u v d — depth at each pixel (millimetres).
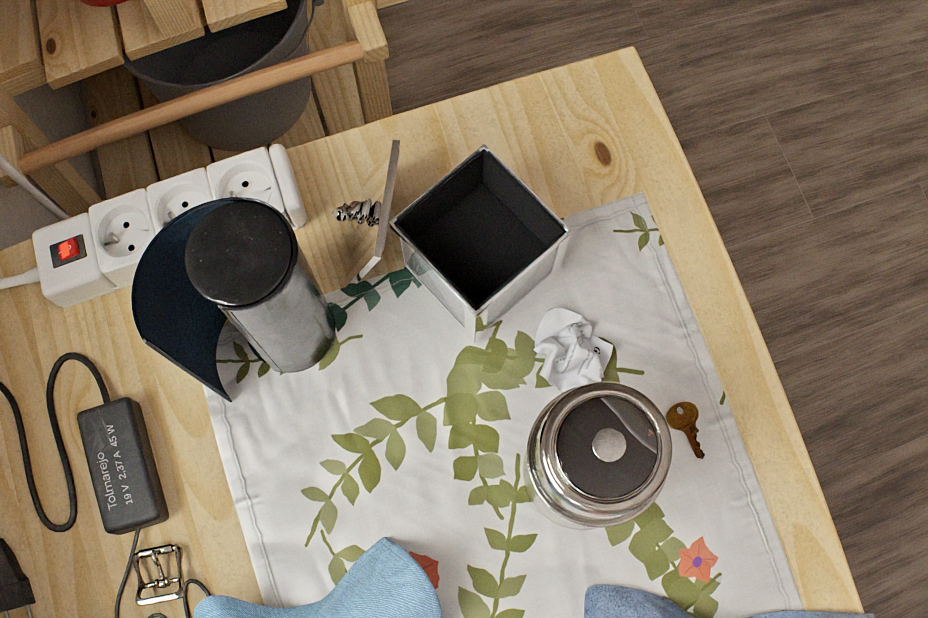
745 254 1479
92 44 898
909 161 1521
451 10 1606
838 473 1383
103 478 635
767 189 1509
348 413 674
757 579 636
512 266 673
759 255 1478
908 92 1557
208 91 934
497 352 684
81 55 895
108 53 895
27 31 906
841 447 1393
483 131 731
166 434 672
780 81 1562
